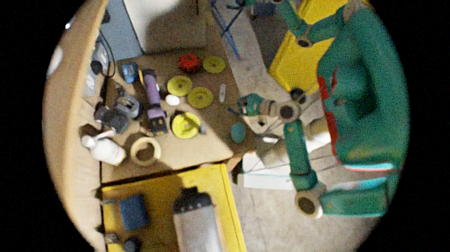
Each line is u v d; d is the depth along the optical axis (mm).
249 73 1980
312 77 1513
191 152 611
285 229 1292
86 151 503
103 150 452
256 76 1970
